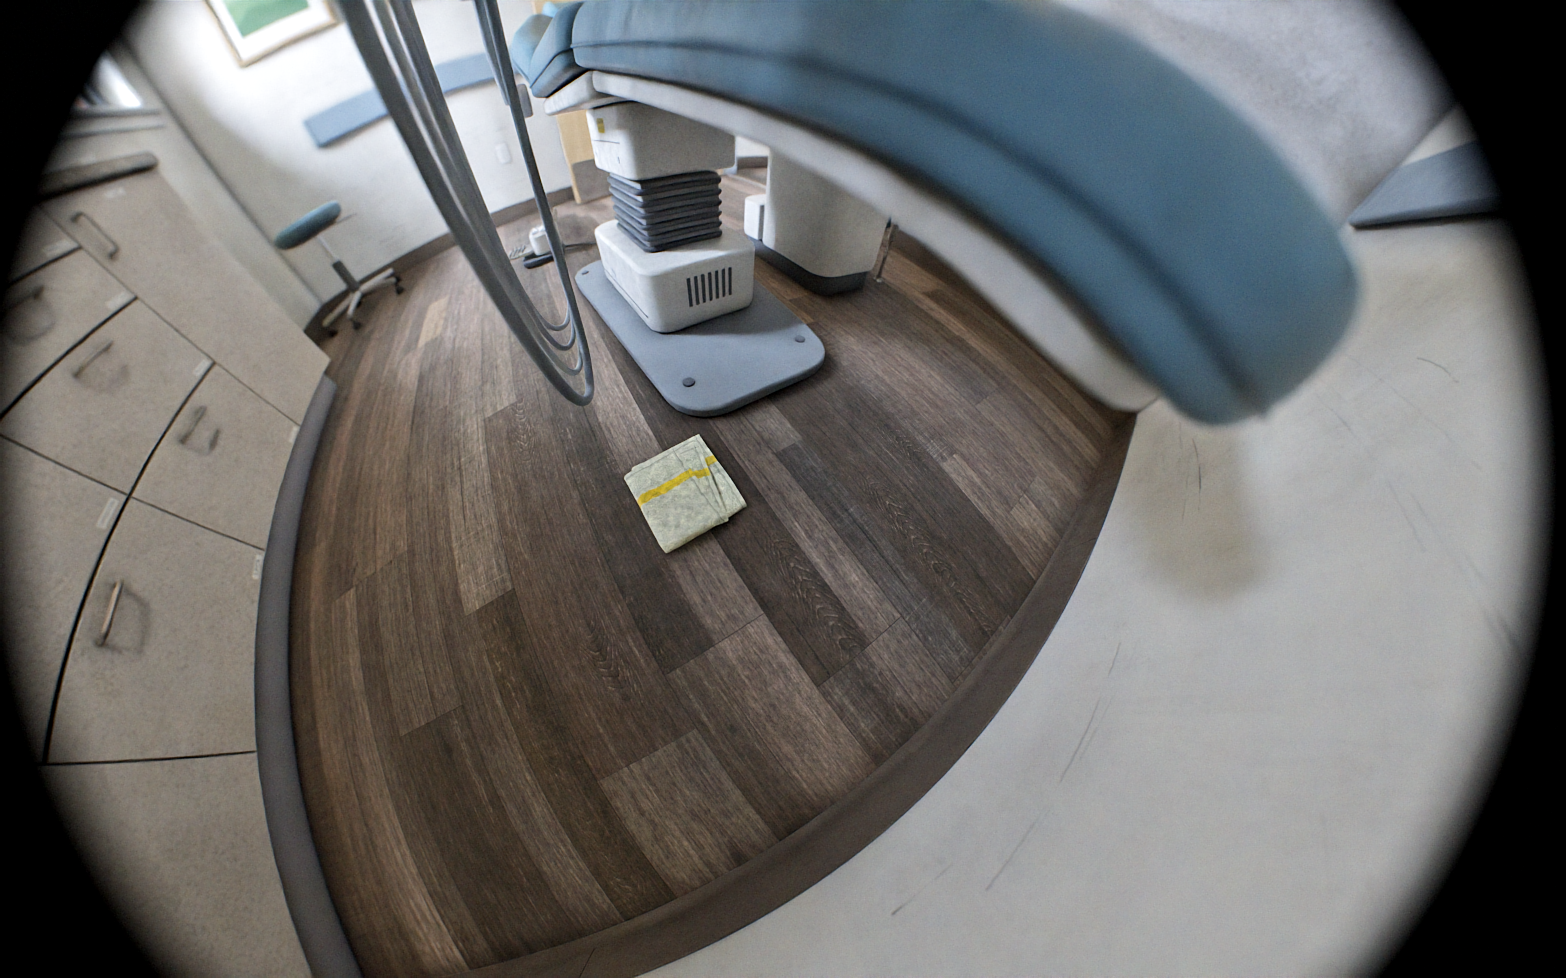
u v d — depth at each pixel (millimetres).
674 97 142
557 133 1118
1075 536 532
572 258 1012
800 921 164
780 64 68
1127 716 156
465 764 285
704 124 408
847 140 100
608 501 533
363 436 549
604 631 428
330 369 688
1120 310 53
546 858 240
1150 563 273
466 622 396
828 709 400
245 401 256
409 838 191
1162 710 130
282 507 356
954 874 143
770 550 515
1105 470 633
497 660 378
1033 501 602
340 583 366
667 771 339
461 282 961
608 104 350
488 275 161
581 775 318
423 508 481
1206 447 287
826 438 634
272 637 236
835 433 642
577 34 122
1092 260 52
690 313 702
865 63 54
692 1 64
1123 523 402
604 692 384
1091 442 728
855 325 845
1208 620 143
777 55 64
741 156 1893
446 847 205
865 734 382
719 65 82
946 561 524
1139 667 184
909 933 111
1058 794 149
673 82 136
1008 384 799
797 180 676
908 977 77
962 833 180
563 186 1396
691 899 237
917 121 59
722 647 436
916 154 68
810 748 370
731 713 390
